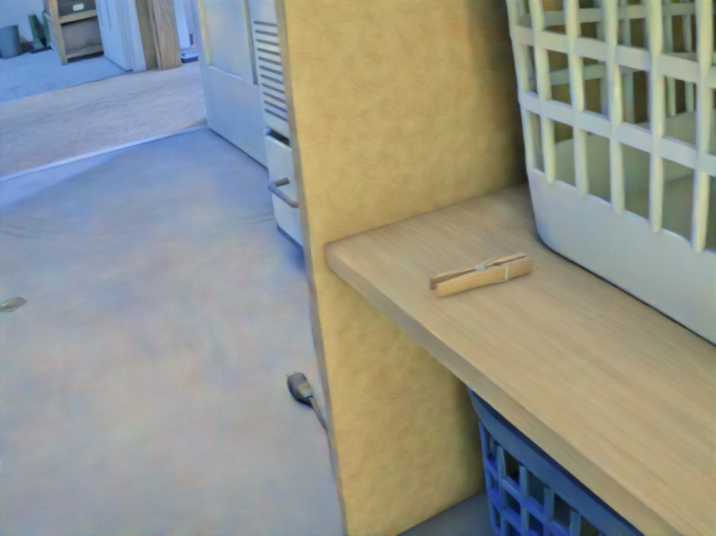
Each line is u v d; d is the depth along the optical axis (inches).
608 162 20.57
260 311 45.07
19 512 29.14
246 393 37.04
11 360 41.54
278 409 35.57
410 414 24.62
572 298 15.96
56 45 190.15
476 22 19.68
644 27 20.11
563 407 12.42
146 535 27.88
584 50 13.64
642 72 24.29
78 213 65.44
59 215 65.52
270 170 48.52
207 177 71.41
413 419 24.81
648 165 21.51
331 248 19.60
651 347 13.80
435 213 21.28
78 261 54.88
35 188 74.76
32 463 32.37
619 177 14.31
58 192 72.34
